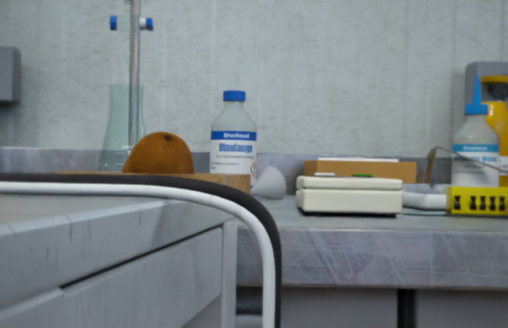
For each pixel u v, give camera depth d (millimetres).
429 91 1270
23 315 171
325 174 765
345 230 559
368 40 1265
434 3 1270
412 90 1270
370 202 679
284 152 1255
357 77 1263
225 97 1094
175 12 1245
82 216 207
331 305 612
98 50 1235
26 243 171
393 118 1266
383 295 615
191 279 349
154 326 287
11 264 164
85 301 215
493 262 565
